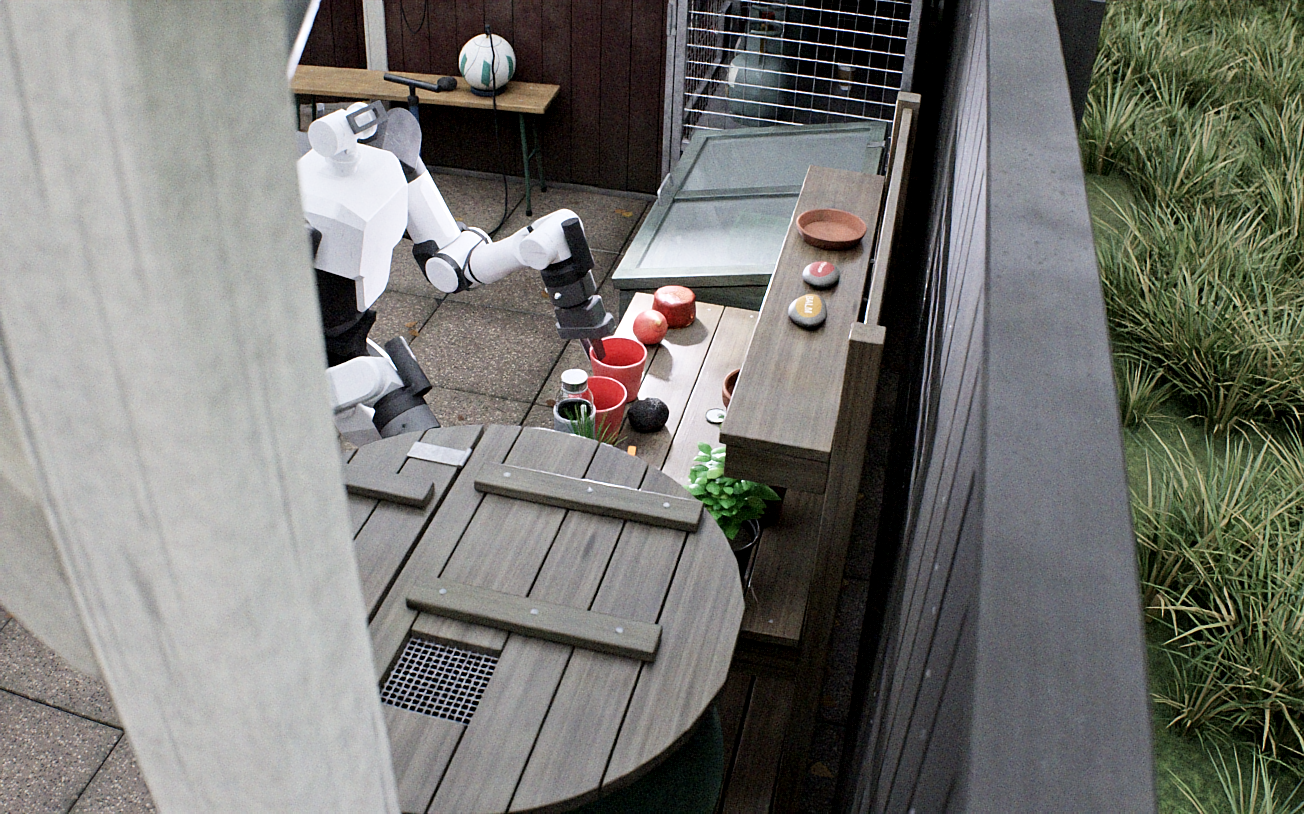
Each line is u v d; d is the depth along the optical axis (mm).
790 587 1894
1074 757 524
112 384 406
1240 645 2757
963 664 640
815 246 2073
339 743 573
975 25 1863
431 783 1041
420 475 1399
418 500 1343
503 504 1363
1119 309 4117
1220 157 4913
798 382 1731
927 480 1298
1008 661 573
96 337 395
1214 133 5574
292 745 519
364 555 1283
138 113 342
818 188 2273
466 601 1211
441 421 3582
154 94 346
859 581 3081
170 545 448
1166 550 2899
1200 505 3015
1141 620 600
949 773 603
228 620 465
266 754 515
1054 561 634
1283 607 2674
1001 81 1257
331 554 533
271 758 515
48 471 444
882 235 1765
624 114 4662
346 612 560
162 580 462
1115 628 592
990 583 619
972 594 617
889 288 2423
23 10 328
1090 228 971
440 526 1327
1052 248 937
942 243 1973
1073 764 520
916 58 4144
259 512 460
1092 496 681
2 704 2588
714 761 1367
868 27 4235
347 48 5407
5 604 510
